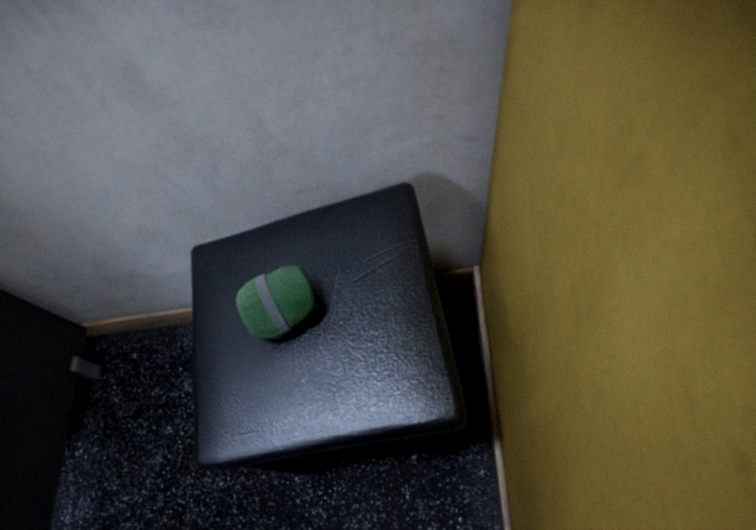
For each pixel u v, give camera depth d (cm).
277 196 69.4
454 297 97.5
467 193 69.1
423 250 52.9
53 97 51.9
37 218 74.3
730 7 13.5
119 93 51.5
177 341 116.0
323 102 52.9
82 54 46.9
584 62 25.4
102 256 86.2
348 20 43.8
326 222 57.7
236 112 54.2
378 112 54.3
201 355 57.3
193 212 73.1
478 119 55.5
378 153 60.9
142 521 103.3
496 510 82.7
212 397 54.8
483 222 76.5
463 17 43.6
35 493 99.7
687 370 17.5
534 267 42.2
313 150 60.2
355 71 49.1
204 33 44.9
